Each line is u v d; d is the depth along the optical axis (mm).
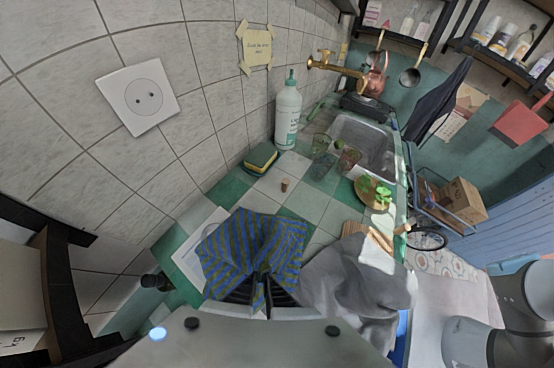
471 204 501
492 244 520
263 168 355
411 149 933
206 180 327
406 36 425
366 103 617
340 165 361
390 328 133
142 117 141
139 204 197
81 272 131
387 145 503
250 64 243
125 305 237
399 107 806
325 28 379
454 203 629
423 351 113
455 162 711
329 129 579
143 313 312
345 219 306
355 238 260
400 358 127
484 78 316
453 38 295
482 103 391
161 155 199
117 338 75
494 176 506
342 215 312
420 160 927
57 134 70
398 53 579
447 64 428
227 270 221
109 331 197
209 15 130
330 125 569
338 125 698
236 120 310
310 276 216
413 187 695
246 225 258
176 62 142
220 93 234
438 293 171
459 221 596
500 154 422
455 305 145
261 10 179
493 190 544
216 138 288
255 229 256
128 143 146
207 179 329
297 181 374
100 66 78
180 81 163
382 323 146
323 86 697
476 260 678
